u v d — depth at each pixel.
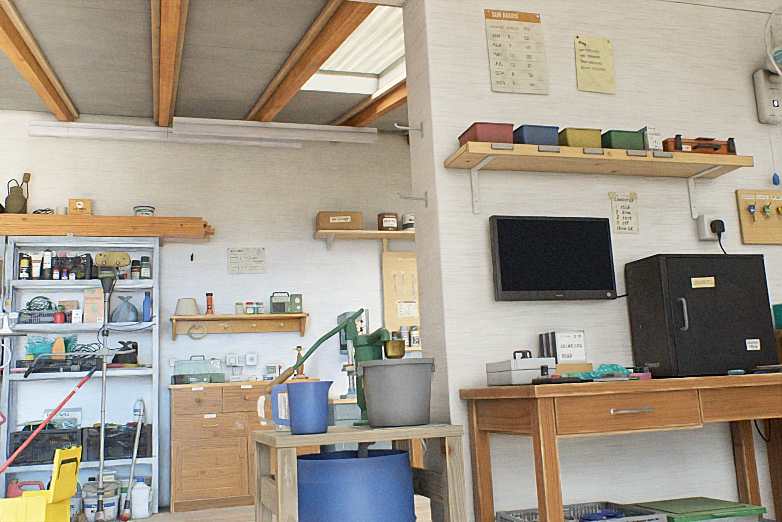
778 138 2.874
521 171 2.530
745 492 2.505
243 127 5.535
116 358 5.587
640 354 2.471
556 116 2.608
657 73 2.765
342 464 2.144
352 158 6.630
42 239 5.416
